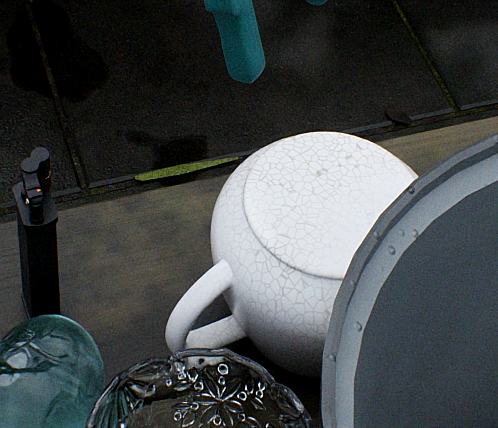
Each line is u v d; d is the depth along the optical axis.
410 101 2.098
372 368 0.543
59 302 0.730
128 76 2.089
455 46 2.192
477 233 0.579
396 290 0.544
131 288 0.763
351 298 0.511
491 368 0.642
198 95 2.072
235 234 0.699
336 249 0.683
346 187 0.711
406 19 2.236
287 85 2.102
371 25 2.212
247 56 0.628
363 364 0.523
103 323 0.746
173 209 0.805
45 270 0.707
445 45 2.192
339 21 2.213
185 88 2.081
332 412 0.469
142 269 0.773
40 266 0.703
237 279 0.692
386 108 2.078
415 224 0.545
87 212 0.799
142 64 2.110
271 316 0.683
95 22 2.168
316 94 2.093
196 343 0.720
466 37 2.209
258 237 0.688
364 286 0.520
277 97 2.082
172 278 0.770
